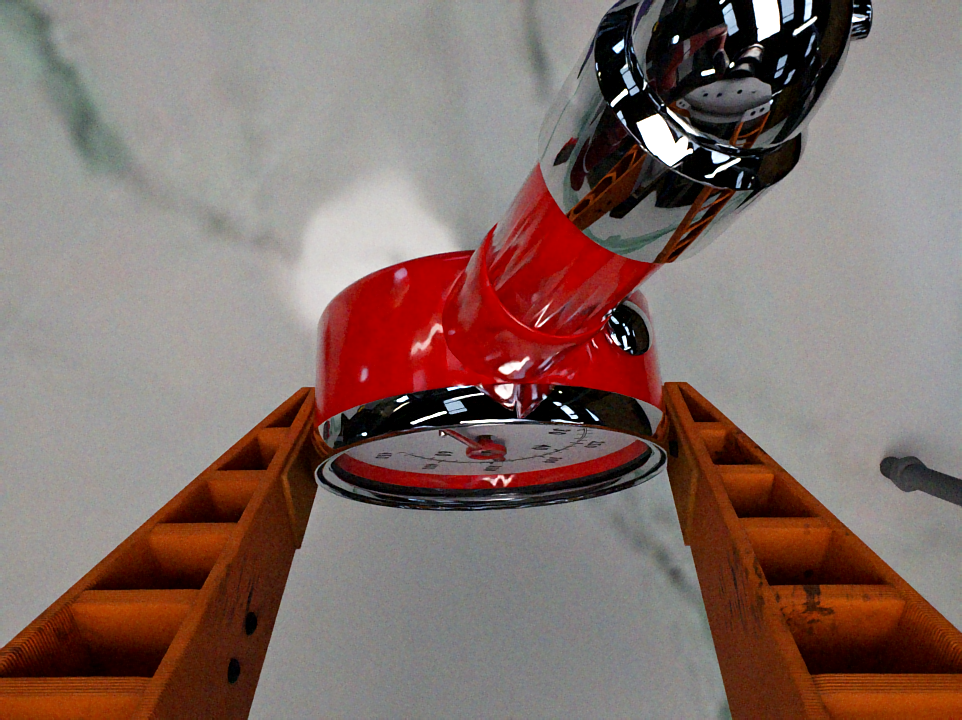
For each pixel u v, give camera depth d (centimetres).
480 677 42.9
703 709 43.8
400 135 40.4
